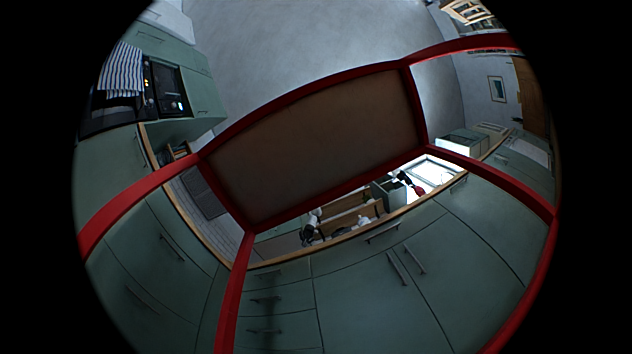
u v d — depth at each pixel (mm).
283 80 1853
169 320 200
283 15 1295
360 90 480
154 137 584
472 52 912
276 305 512
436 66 1837
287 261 741
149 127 440
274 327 413
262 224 624
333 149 565
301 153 555
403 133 571
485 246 309
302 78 1878
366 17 1395
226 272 704
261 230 631
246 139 502
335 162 588
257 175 565
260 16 1231
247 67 1660
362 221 832
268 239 1401
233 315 278
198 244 600
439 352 127
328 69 1856
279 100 433
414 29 1446
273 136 514
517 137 518
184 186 1158
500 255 223
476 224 414
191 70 787
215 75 1595
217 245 1350
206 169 487
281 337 368
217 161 515
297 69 1804
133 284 141
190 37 607
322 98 480
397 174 969
